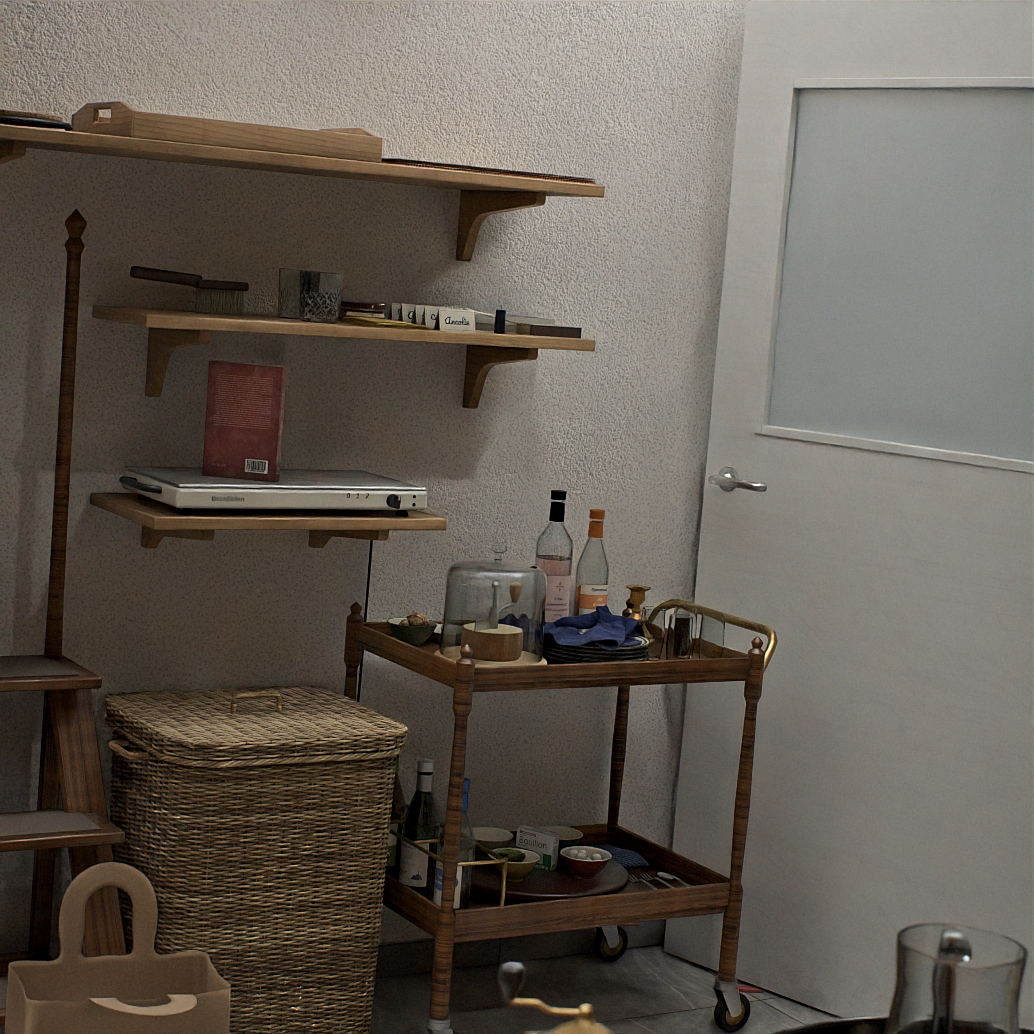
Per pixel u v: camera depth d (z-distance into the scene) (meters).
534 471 4.396
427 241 4.195
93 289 3.863
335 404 4.143
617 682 3.965
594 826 4.517
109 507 3.827
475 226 4.184
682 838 4.616
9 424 3.818
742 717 4.489
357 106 4.078
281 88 3.993
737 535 4.485
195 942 3.672
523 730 4.471
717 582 4.527
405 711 4.319
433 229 4.198
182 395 3.979
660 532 4.580
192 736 3.645
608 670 3.945
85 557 3.926
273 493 3.755
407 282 4.185
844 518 4.289
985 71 4.030
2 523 3.837
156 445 3.966
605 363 4.447
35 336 3.820
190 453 4.003
